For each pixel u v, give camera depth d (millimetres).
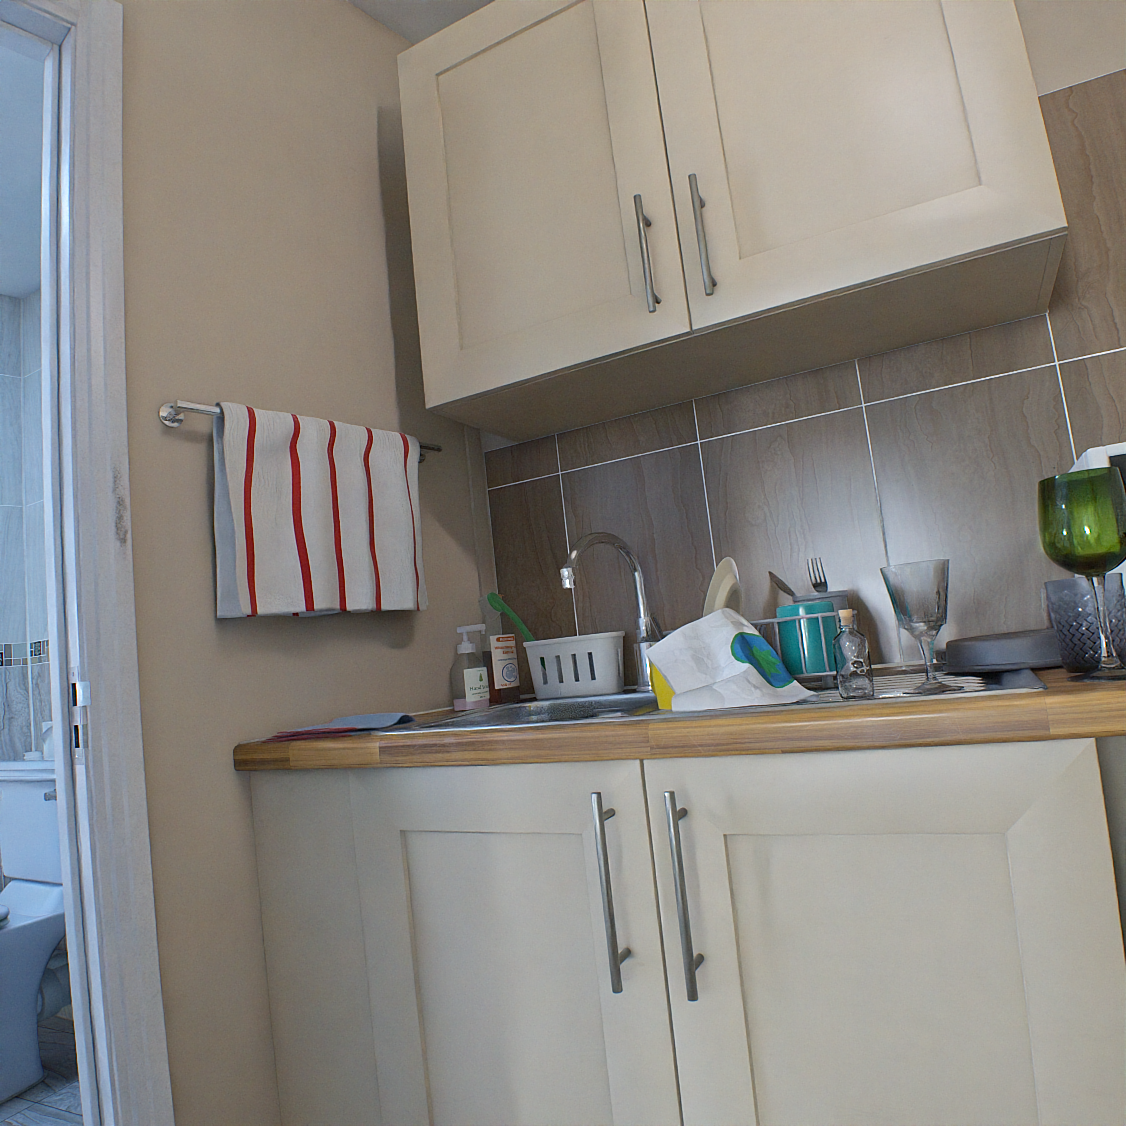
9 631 2428
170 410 1160
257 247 1328
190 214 1236
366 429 1376
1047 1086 678
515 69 1325
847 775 775
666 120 1181
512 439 1625
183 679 1122
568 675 1420
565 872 924
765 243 1108
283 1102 1121
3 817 2152
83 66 1117
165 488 1144
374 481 1379
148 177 1187
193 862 1091
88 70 1119
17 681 2425
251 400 1278
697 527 1464
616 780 891
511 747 935
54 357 1087
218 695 1160
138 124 1185
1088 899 672
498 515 1672
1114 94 1169
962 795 725
